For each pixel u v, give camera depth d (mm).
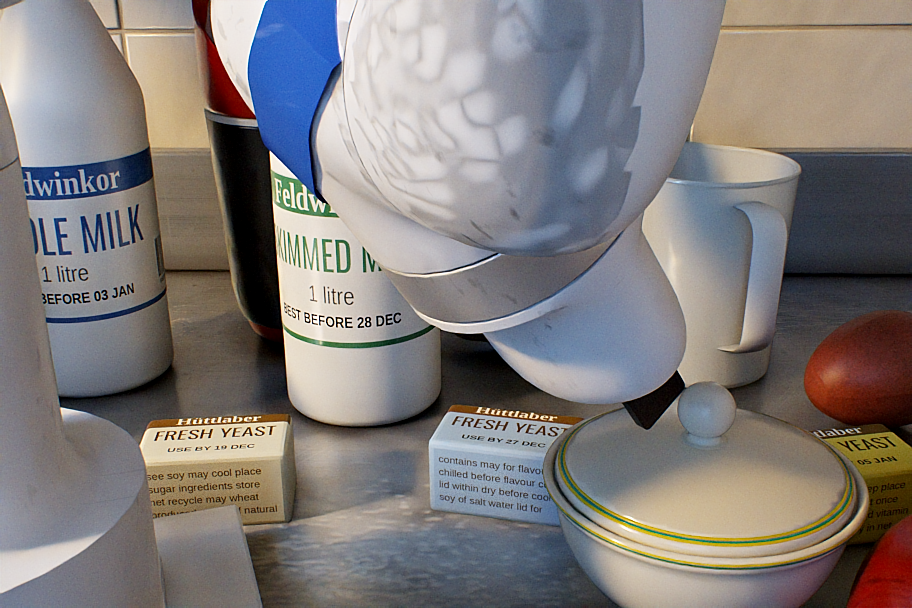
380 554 446
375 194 234
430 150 201
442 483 469
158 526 434
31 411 292
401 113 200
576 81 192
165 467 452
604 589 371
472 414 486
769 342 552
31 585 274
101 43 548
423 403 561
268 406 578
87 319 569
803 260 763
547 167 198
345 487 497
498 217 206
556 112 193
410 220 254
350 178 239
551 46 187
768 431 392
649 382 303
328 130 227
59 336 571
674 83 205
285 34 216
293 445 492
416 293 282
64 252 554
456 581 428
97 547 291
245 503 461
